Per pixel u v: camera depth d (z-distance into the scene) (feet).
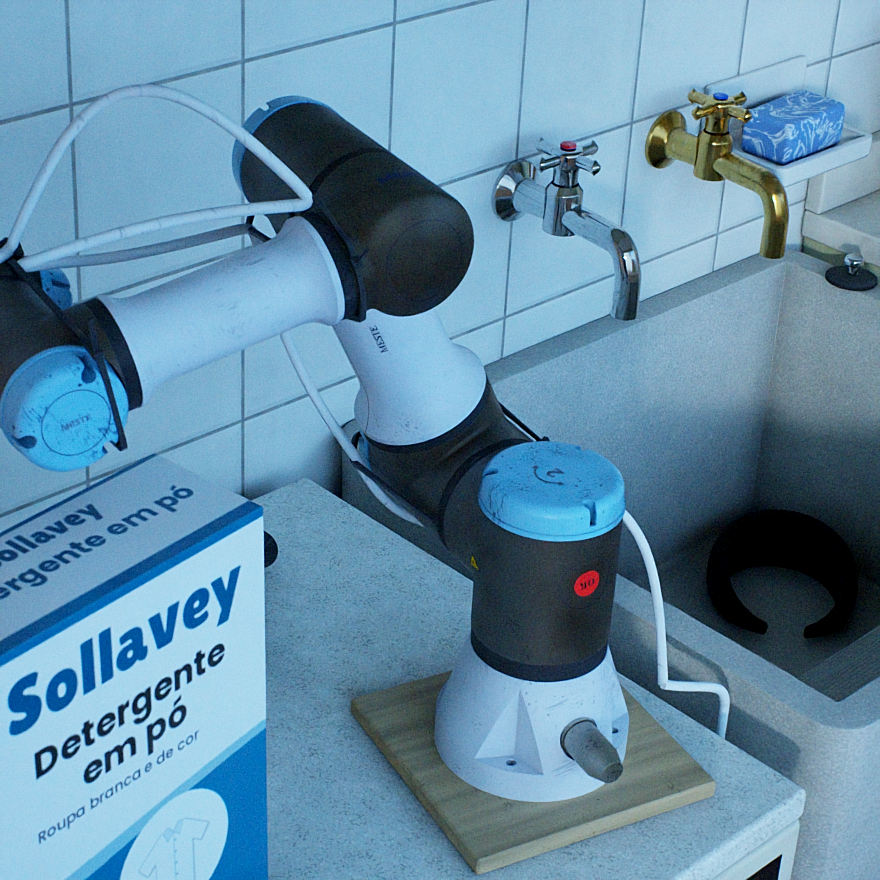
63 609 3.225
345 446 4.360
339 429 4.327
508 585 4.013
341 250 3.515
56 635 3.197
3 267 3.575
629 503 6.535
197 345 3.447
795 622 6.576
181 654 3.474
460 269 3.636
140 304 3.429
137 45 4.534
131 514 3.477
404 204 3.521
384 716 4.402
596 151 5.525
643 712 4.462
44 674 3.206
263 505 5.215
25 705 3.196
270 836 4.110
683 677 4.763
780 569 6.847
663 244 6.287
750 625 6.466
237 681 3.634
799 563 6.810
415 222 3.530
